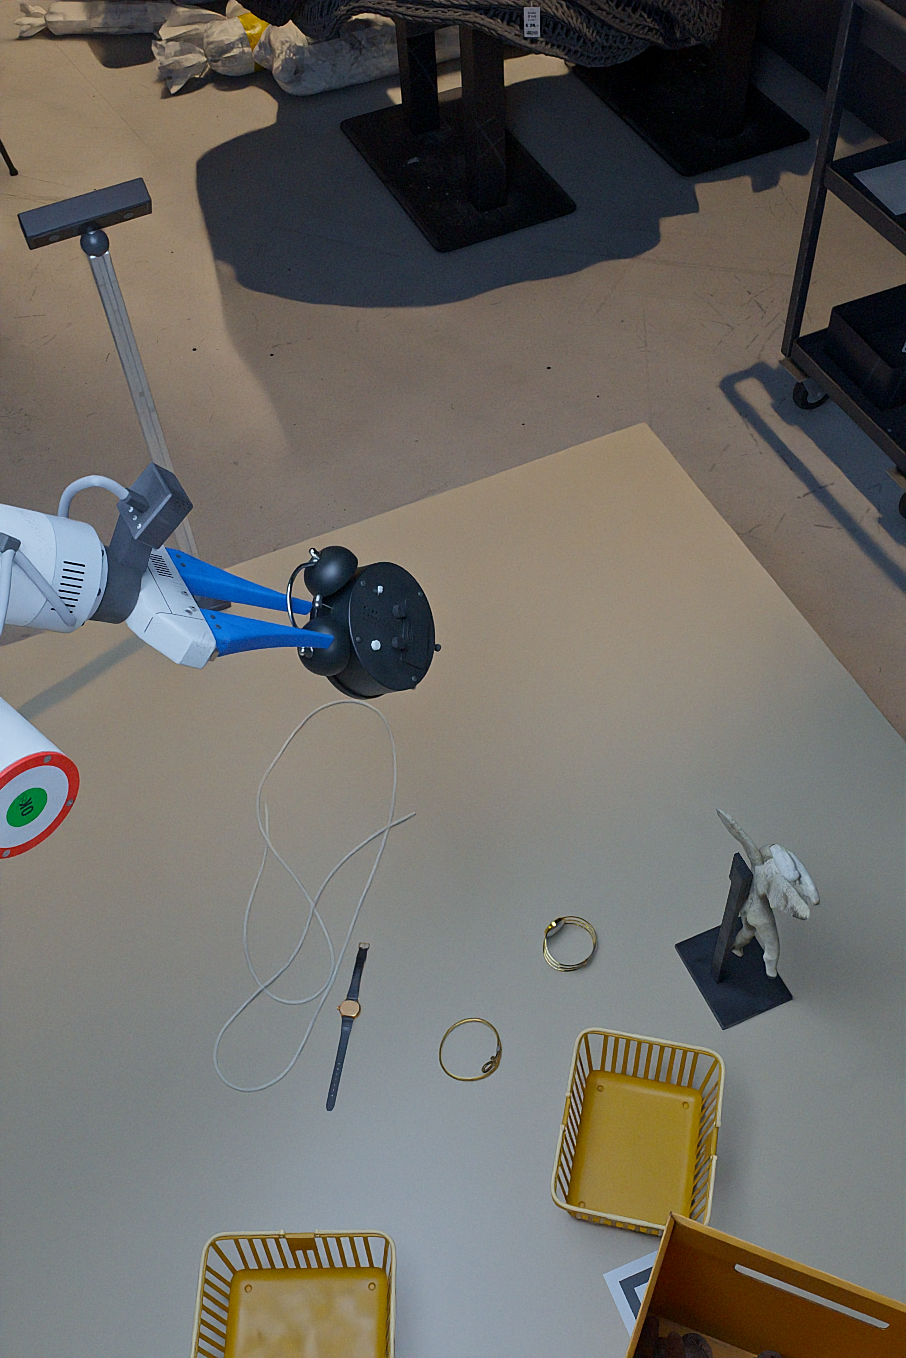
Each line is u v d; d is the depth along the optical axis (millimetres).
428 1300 1195
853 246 3272
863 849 1452
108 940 1432
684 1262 1027
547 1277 1202
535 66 3879
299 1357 1169
